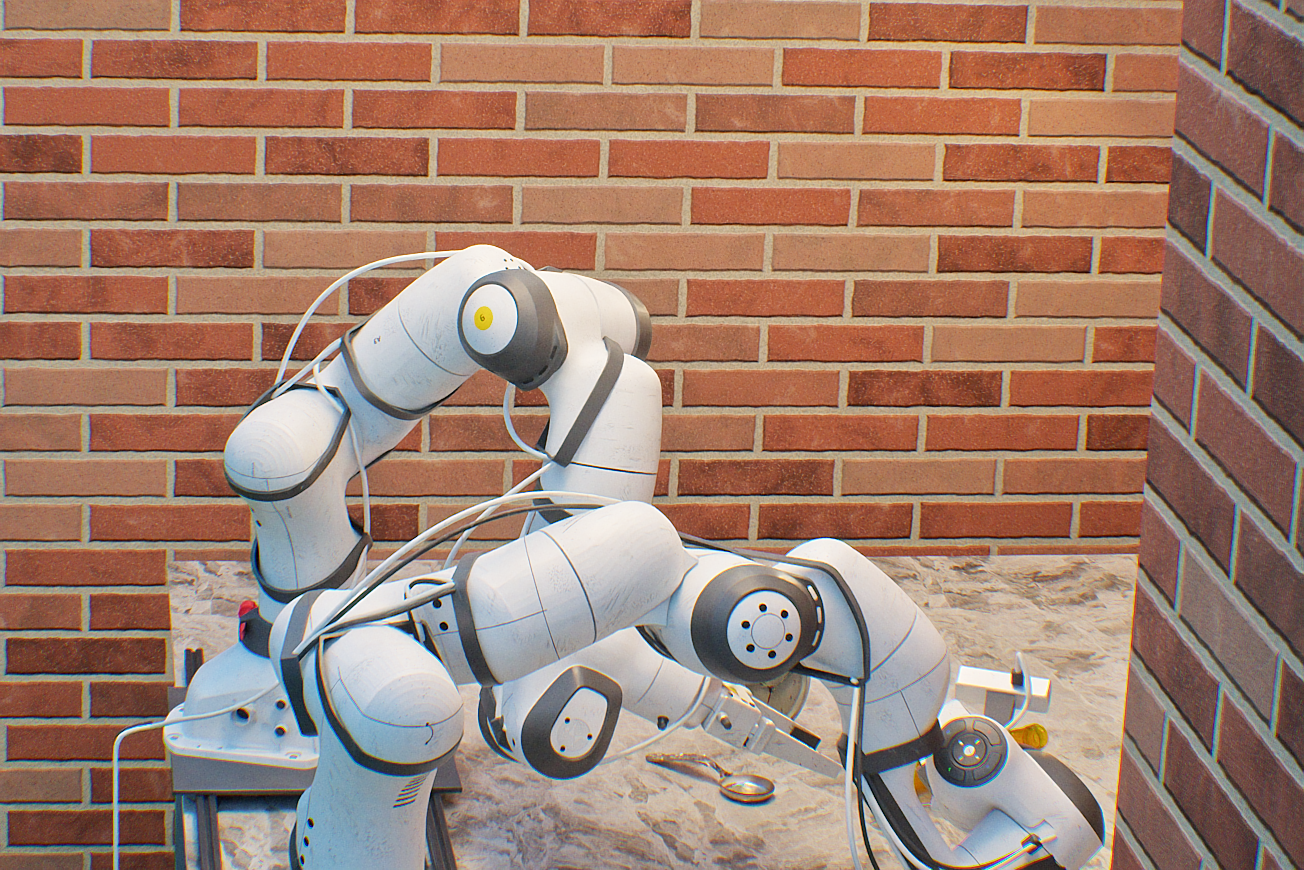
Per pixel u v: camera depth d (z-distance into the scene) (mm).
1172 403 2480
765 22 4731
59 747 4868
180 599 4341
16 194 4663
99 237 4692
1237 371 2336
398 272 4756
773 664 3143
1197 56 2425
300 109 4682
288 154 4696
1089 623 4385
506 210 4753
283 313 4750
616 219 4775
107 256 4700
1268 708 2265
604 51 4714
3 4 4597
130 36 4629
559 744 3507
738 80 4747
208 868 3541
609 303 3597
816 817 3778
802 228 4811
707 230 4795
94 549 4802
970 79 4787
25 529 4782
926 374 4887
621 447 3507
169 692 3975
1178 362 2467
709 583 3156
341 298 4755
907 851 3234
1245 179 2321
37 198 4668
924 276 4850
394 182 4724
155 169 4678
